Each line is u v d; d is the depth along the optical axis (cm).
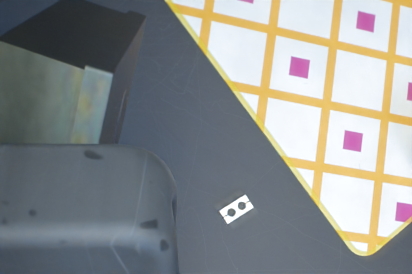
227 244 46.9
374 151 50.8
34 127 12.0
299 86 49.5
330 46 50.6
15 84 11.7
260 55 48.8
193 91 47.2
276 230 48.1
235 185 47.5
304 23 50.1
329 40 50.6
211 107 47.5
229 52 48.1
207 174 47.0
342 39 50.9
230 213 47.2
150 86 46.4
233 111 48.0
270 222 48.0
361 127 50.7
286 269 48.0
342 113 50.3
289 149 48.8
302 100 49.5
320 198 49.1
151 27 46.8
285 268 48.0
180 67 47.1
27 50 11.4
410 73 52.5
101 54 12.4
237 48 48.3
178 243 45.9
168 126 46.5
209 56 47.6
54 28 13.5
